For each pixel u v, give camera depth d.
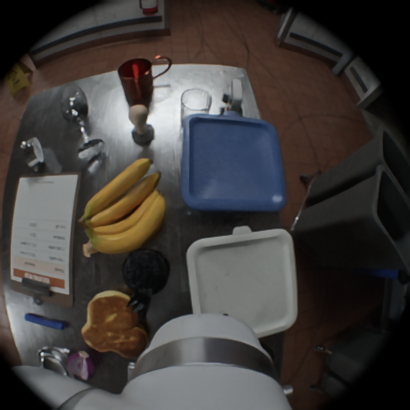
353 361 0.807
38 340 0.374
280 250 0.352
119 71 0.417
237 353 0.071
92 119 0.474
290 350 1.250
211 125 0.381
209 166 0.367
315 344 1.262
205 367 0.061
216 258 0.344
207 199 0.356
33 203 0.426
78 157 0.455
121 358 0.389
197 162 0.367
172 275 0.428
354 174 0.783
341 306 1.320
